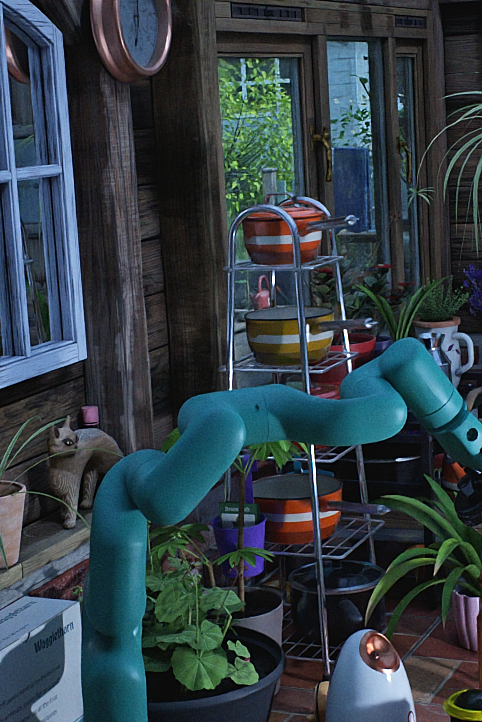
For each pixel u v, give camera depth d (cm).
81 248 298.3
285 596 308.8
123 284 297.3
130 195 299.2
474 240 489.4
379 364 230.7
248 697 249.4
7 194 272.3
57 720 240.5
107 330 299.2
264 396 224.0
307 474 316.1
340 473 347.2
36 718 234.9
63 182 287.6
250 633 276.9
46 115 285.9
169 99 325.5
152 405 309.5
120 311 297.4
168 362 337.4
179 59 322.9
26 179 276.8
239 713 250.5
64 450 277.8
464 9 477.2
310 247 293.9
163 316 334.5
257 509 293.0
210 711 247.1
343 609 290.9
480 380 366.5
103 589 222.1
